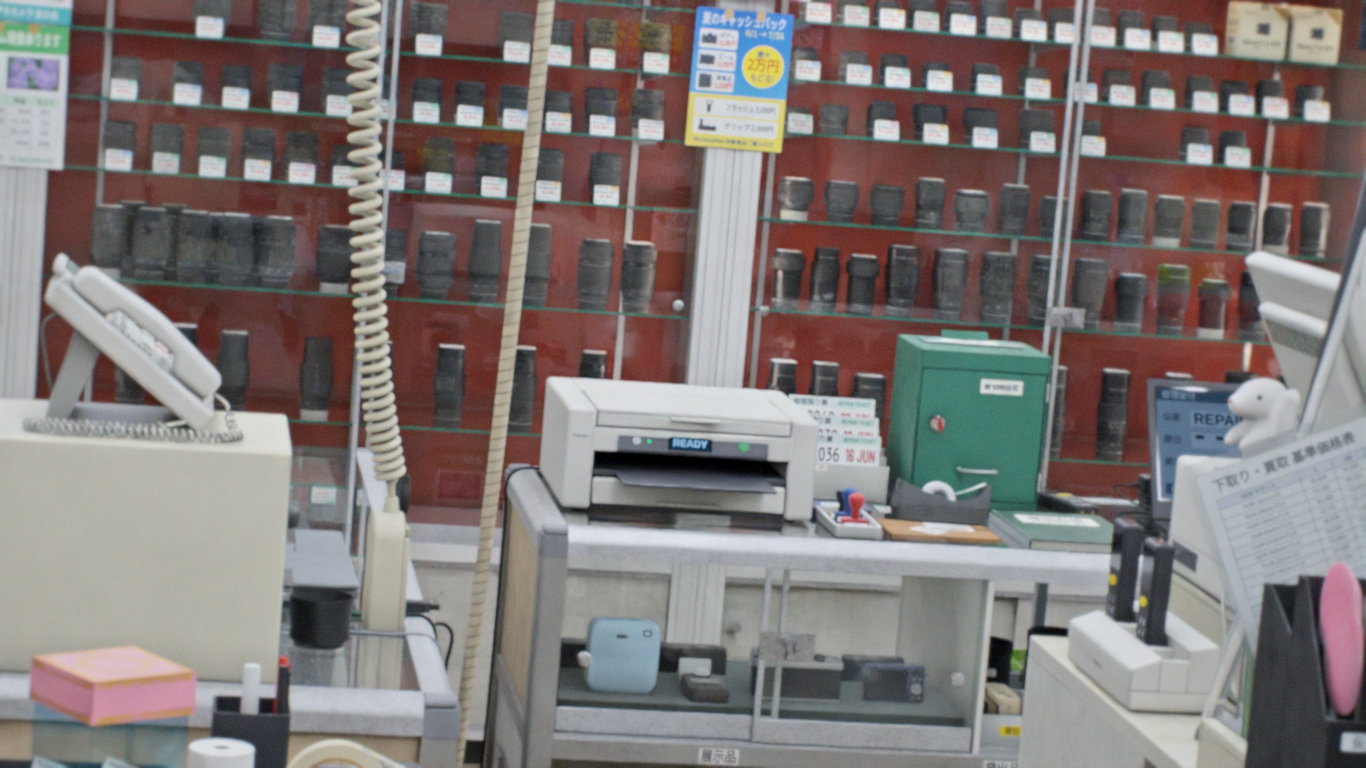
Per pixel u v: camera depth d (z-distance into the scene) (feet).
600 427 16.085
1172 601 13.658
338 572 13.504
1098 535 16.355
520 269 11.894
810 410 17.441
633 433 16.110
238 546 11.705
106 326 11.778
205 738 11.665
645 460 16.541
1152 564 12.724
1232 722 11.473
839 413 17.468
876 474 17.145
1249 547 10.699
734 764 15.847
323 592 12.650
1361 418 10.748
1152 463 17.149
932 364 16.923
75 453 11.566
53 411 11.869
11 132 21.554
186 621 11.715
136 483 11.615
